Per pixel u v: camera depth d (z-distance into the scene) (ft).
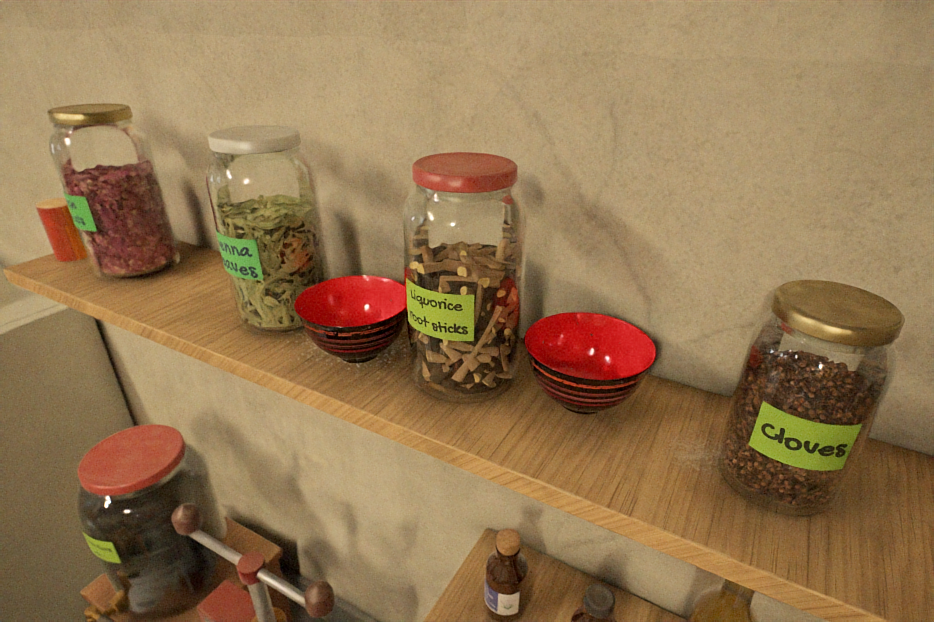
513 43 1.656
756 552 1.273
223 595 2.751
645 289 1.789
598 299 1.888
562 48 1.594
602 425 1.656
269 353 1.976
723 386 1.802
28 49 2.872
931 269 1.393
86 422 3.945
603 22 1.513
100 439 4.067
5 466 3.560
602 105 1.608
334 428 3.008
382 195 2.151
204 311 2.241
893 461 1.540
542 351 1.784
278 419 3.252
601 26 1.520
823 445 1.231
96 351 3.879
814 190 1.442
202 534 2.491
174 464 2.928
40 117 3.096
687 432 1.634
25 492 3.707
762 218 1.531
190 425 3.861
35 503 3.781
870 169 1.365
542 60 1.636
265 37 2.096
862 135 1.344
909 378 1.525
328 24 1.938
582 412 1.690
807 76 1.346
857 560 1.259
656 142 1.580
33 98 3.047
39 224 3.662
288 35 2.040
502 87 1.731
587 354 1.834
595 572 2.487
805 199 1.461
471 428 1.636
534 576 2.474
